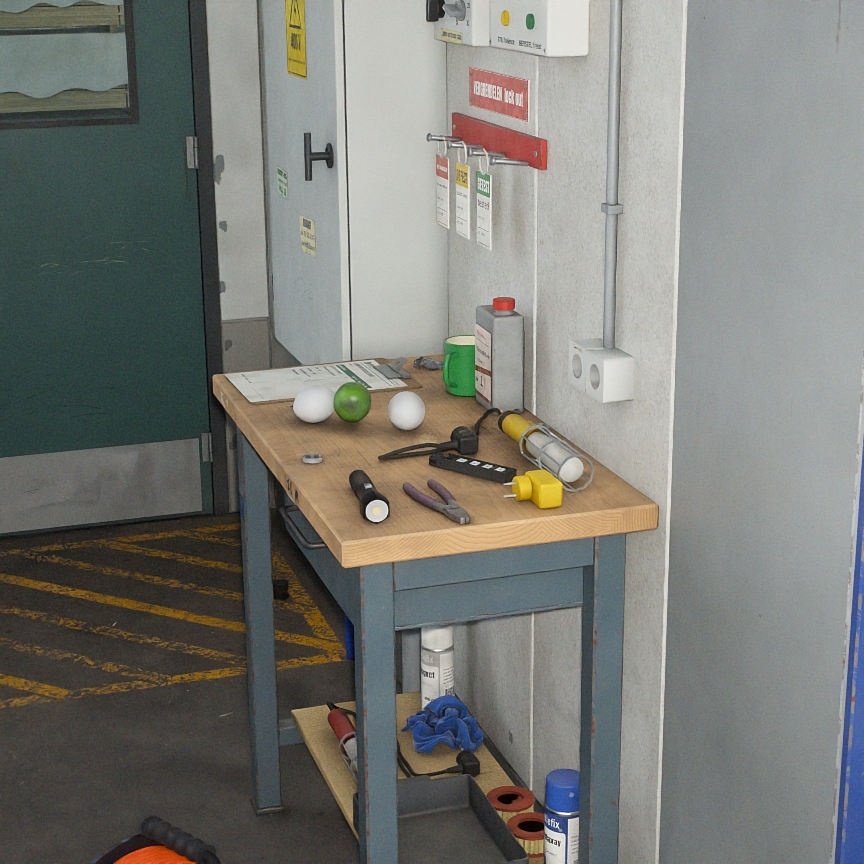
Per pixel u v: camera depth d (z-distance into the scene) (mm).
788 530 2096
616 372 2488
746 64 2082
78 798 3441
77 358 4831
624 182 2464
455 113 3135
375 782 2464
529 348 2911
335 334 3320
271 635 3272
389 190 3219
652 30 2326
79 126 4655
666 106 2307
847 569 1969
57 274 4747
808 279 1990
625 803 2695
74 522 4960
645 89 2365
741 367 2172
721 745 2338
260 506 3191
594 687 2538
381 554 2326
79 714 3810
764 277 2091
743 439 2187
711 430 2272
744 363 2163
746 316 2146
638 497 2473
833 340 1949
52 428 4864
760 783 2236
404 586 2396
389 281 3269
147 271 4824
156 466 4991
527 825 2873
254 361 4997
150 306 4855
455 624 3489
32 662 4082
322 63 3209
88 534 4942
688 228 2279
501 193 2969
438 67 3182
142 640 4199
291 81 3468
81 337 4818
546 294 2809
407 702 3407
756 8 2045
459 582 2423
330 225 3273
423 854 2841
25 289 4731
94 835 3300
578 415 2725
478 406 2948
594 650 2521
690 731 2432
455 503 2421
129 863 2607
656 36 2315
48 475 4897
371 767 2455
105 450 4930
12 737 3704
